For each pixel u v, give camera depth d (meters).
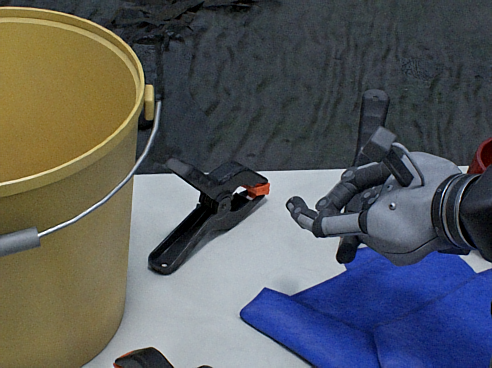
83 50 1.002
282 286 1.083
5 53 1.029
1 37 1.020
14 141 1.077
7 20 1.012
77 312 0.943
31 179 0.810
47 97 1.048
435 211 0.865
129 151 0.903
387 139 0.861
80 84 1.023
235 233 1.145
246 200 1.167
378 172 0.942
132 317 1.049
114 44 0.973
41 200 0.833
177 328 1.038
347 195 0.958
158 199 1.189
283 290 1.079
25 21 1.011
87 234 0.892
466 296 1.063
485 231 0.833
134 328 1.037
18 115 1.063
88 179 0.854
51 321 0.929
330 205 0.954
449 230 0.861
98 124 1.029
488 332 1.026
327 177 1.220
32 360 0.953
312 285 1.085
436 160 0.914
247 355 1.011
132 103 0.949
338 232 0.929
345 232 0.924
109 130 1.018
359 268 1.098
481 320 1.038
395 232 0.885
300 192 1.199
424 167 0.902
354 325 1.036
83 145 1.057
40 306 0.910
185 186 1.207
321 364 0.987
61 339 0.952
